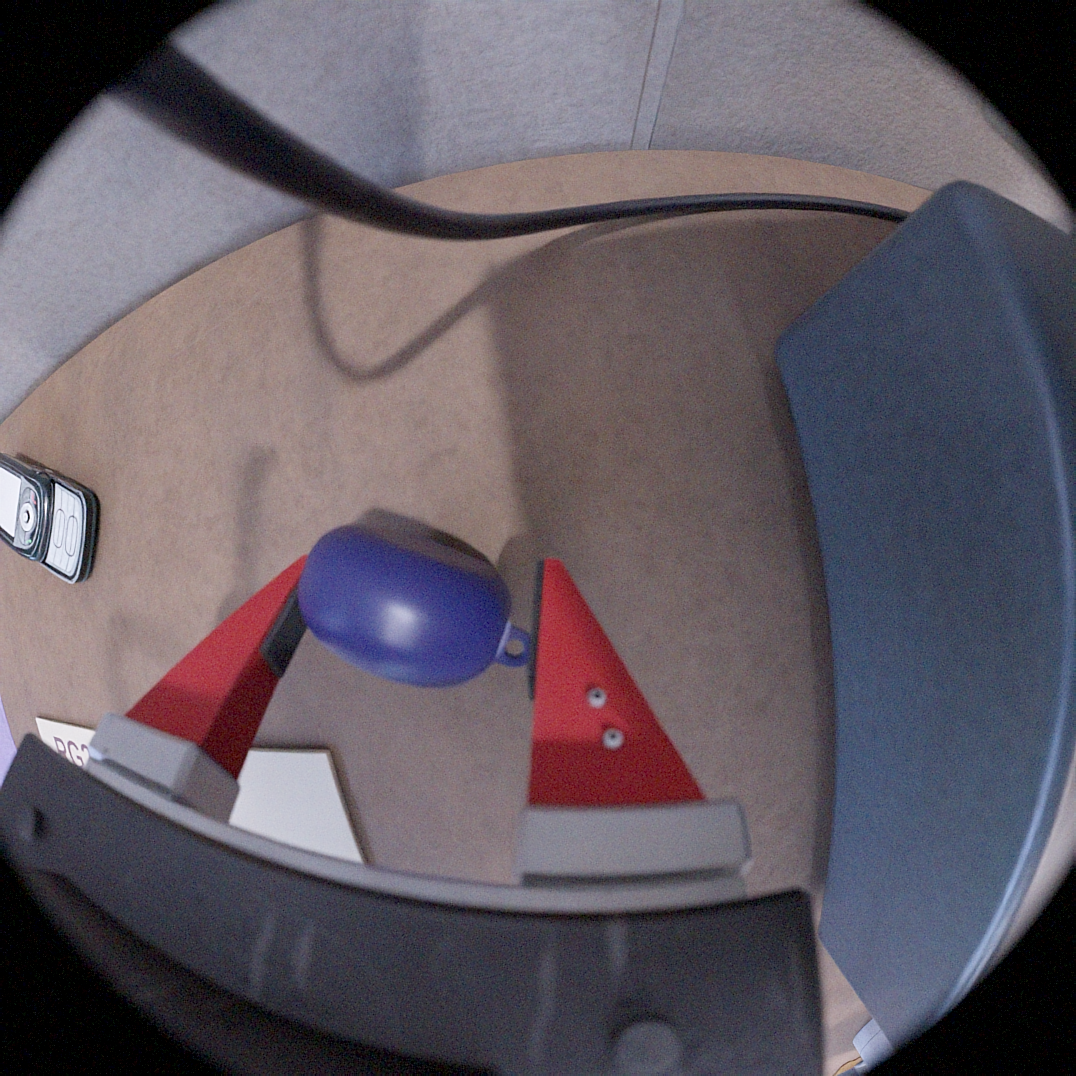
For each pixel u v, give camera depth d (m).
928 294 0.059
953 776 0.068
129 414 0.150
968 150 0.113
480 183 0.149
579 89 0.127
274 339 0.149
